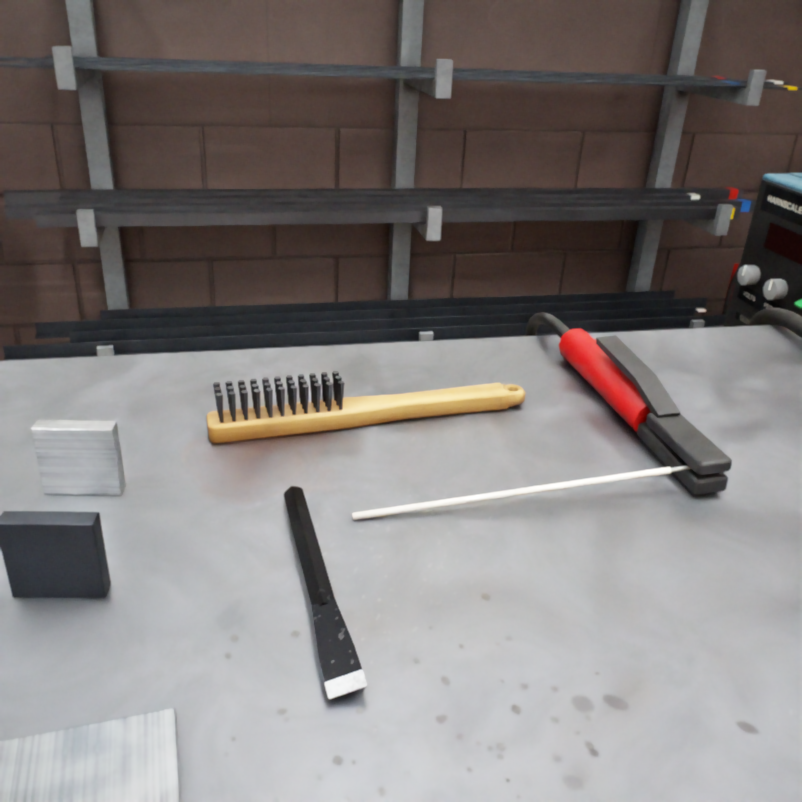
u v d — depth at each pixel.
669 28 2.462
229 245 2.474
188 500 0.512
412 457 0.573
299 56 2.265
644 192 2.543
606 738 0.361
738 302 1.633
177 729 0.355
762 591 0.458
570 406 0.657
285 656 0.397
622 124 2.575
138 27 2.142
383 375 0.693
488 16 2.327
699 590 0.456
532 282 2.772
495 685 0.386
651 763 0.351
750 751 0.359
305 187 2.441
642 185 2.690
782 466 0.586
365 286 2.640
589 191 2.499
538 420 0.632
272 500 0.517
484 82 2.414
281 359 0.713
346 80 2.324
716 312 3.007
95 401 0.626
